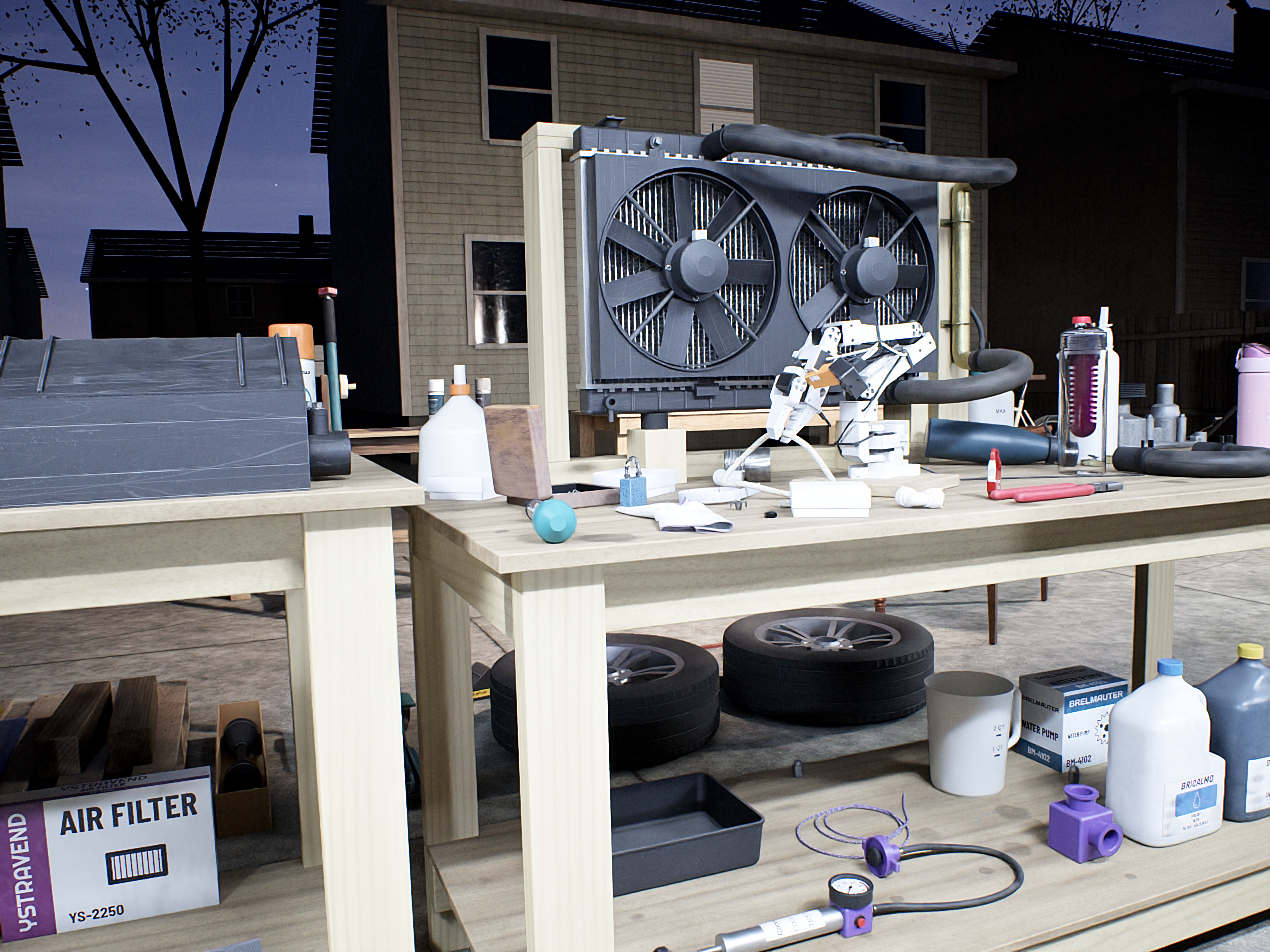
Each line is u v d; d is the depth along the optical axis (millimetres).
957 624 3834
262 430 984
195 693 3162
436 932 1668
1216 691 1668
